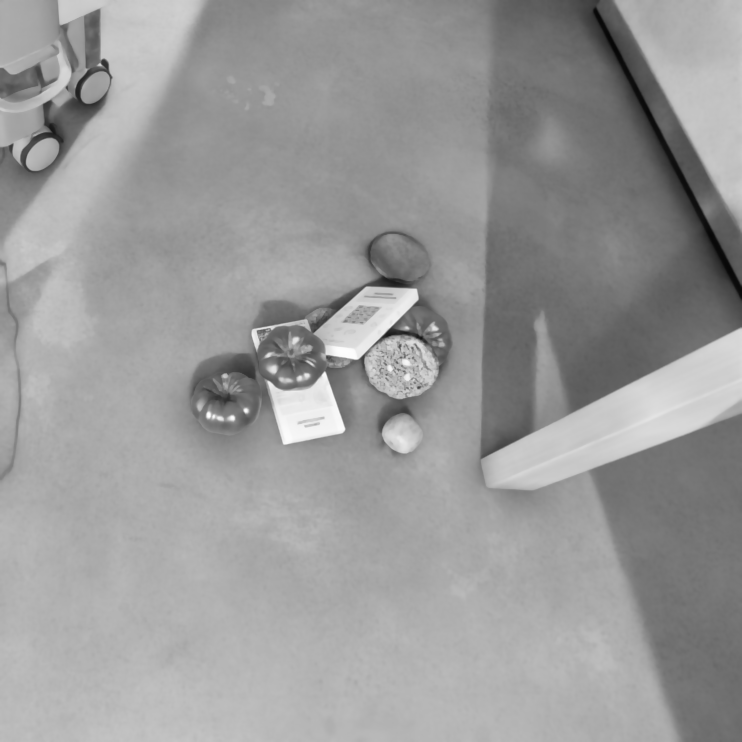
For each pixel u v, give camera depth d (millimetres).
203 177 1033
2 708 647
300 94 1152
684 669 711
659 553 775
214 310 906
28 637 681
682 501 811
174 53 1185
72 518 746
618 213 1058
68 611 696
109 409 818
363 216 1015
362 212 1019
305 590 724
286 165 1060
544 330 929
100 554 728
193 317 897
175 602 708
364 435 825
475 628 717
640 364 911
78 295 902
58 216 971
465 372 884
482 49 1257
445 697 680
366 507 778
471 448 827
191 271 937
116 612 699
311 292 933
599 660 709
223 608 709
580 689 693
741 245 984
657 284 987
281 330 805
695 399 517
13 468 771
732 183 1009
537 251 1004
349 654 694
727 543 787
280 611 711
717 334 947
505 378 883
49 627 687
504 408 860
